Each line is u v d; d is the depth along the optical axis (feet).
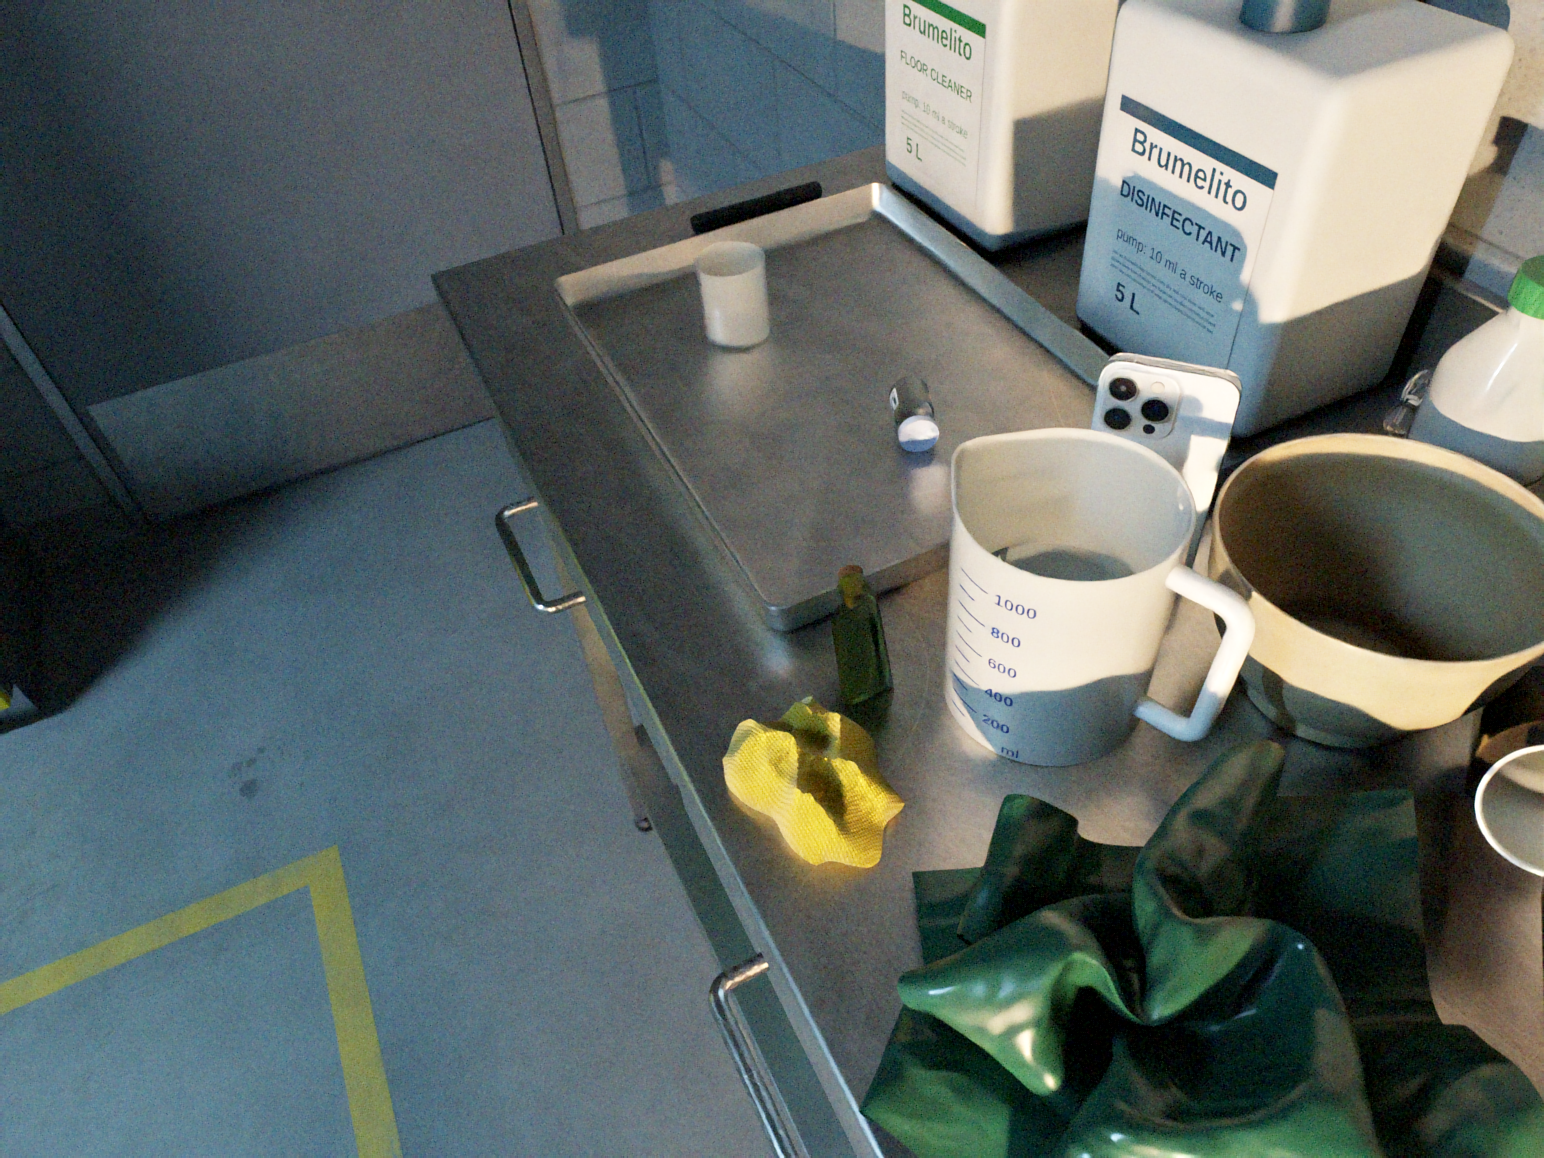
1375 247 2.121
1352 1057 1.221
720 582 2.206
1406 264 2.202
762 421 2.557
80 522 6.897
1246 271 2.143
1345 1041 1.236
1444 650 1.852
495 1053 4.553
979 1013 1.340
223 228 6.155
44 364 6.200
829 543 2.248
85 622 6.580
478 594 6.492
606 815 5.335
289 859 5.295
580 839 5.250
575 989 4.723
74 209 5.776
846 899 1.695
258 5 5.556
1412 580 1.913
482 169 6.577
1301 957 1.342
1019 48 2.606
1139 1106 1.230
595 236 3.283
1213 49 2.028
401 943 4.938
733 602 2.164
